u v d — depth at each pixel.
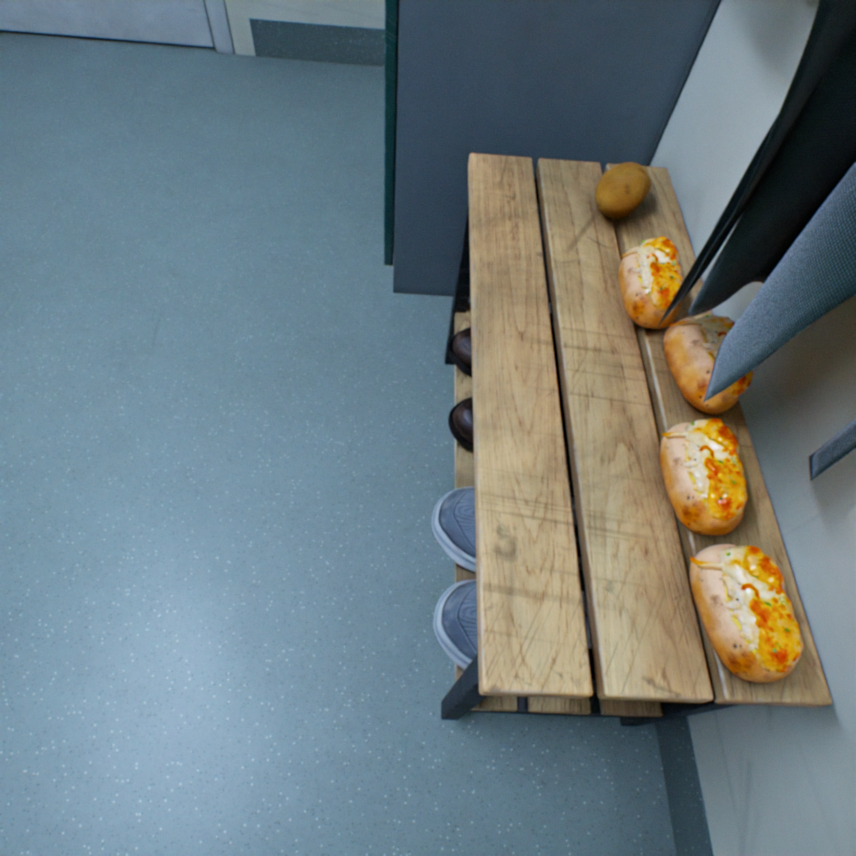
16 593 0.880
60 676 0.825
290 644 0.866
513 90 0.877
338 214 1.367
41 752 0.776
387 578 0.927
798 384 0.580
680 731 0.768
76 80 1.583
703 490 0.497
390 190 1.035
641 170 0.726
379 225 1.356
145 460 1.007
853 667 0.492
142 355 1.122
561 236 0.729
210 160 1.441
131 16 1.634
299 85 1.637
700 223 0.795
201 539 0.941
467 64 0.847
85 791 0.757
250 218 1.341
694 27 0.798
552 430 0.578
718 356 0.487
